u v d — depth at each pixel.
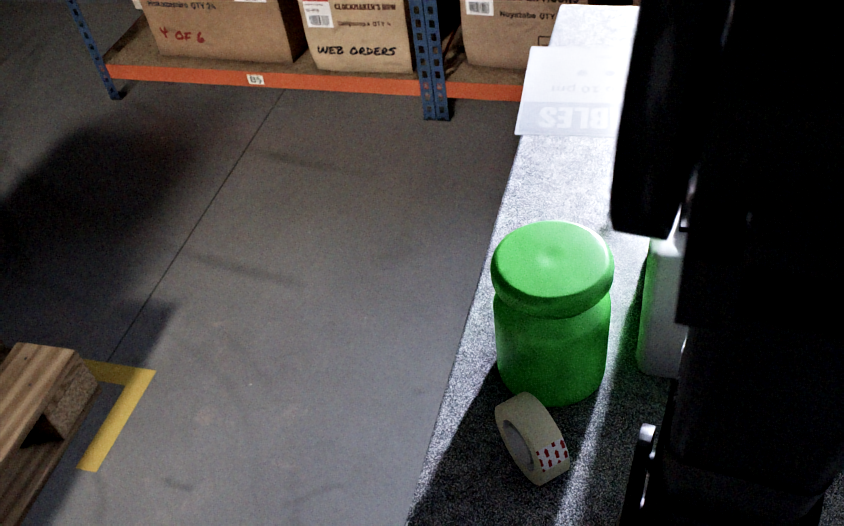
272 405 1.692
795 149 0.124
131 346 1.852
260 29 2.320
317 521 1.497
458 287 1.864
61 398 1.641
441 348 1.746
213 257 2.029
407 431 1.610
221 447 1.634
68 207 2.238
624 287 0.611
